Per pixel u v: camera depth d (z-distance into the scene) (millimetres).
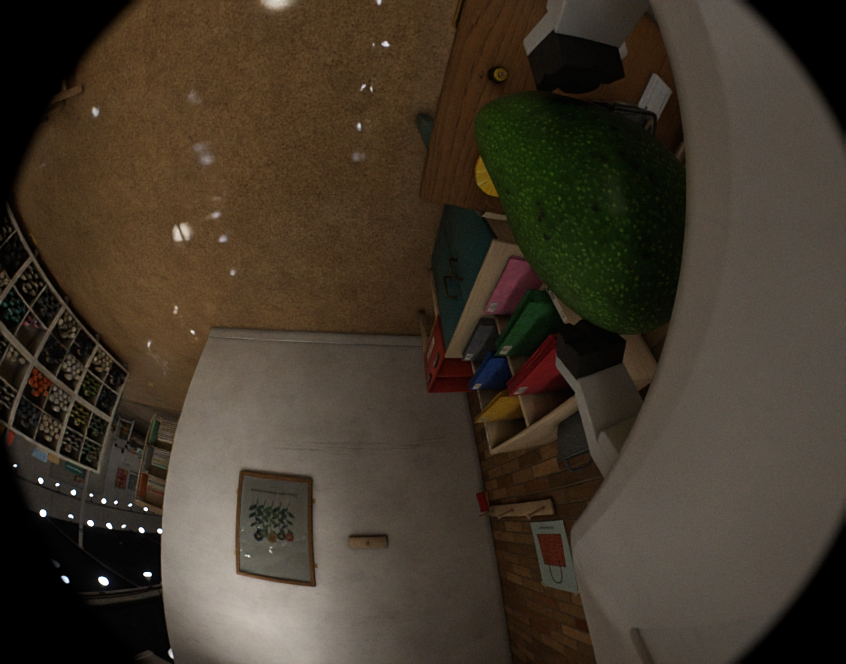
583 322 78
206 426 1241
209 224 1054
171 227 966
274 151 878
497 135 55
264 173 947
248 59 491
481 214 538
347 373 1808
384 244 1425
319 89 710
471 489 1459
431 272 1576
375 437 1560
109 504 2518
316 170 1011
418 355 2052
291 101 717
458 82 239
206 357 1541
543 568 768
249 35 401
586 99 248
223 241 1167
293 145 883
